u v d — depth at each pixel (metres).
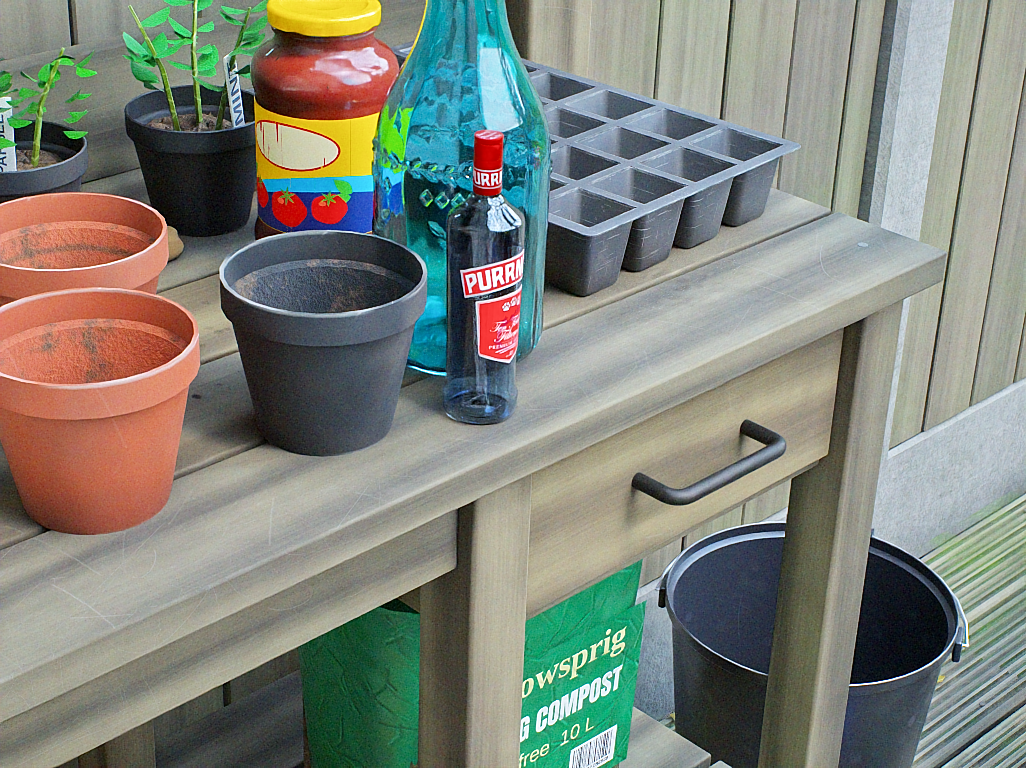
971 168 2.211
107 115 1.270
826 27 1.906
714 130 1.267
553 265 1.146
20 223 1.025
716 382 1.089
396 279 0.989
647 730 1.549
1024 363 2.489
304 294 1.004
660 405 1.058
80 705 0.868
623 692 1.410
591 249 1.123
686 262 1.196
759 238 1.235
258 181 1.136
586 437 1.019
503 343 0.978
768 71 1.860
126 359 0.933
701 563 1.920
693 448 1.152
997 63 2.167
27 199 1.023
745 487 1.211
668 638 2.103
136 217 1.027
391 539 0.935
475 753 1.082
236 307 0.925
